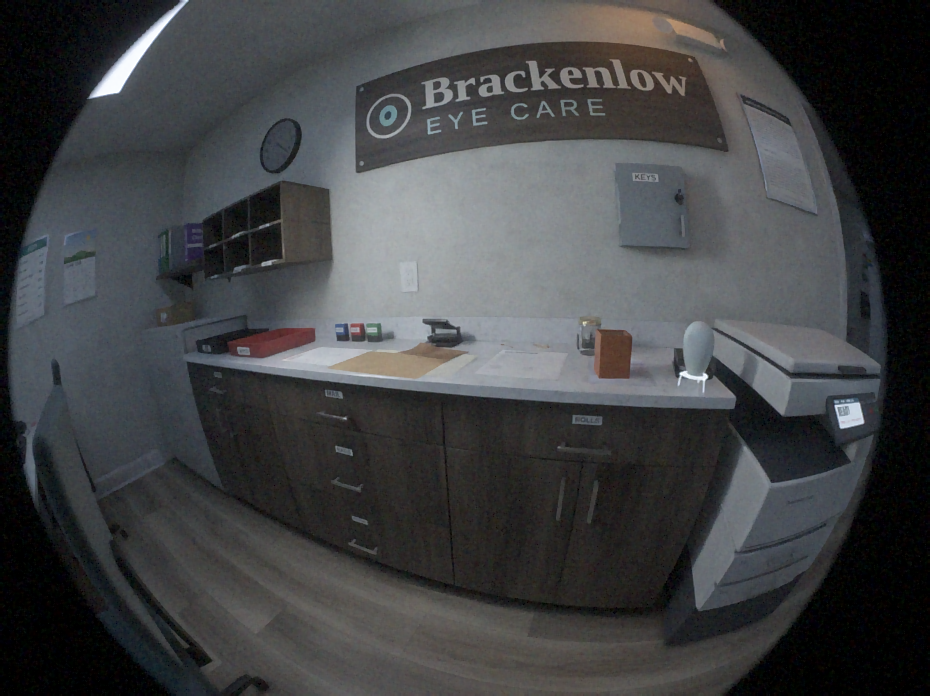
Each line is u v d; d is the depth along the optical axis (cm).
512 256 117.2
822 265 63.5
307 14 80.3
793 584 36.2
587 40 81.2
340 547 134.5
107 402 144.5
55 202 65.2
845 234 114.9
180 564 101.3
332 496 114.2
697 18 46.1
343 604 101.9
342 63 119.8
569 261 110.0
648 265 99.6
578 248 107.7
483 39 95.8
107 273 139.6
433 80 105.9
